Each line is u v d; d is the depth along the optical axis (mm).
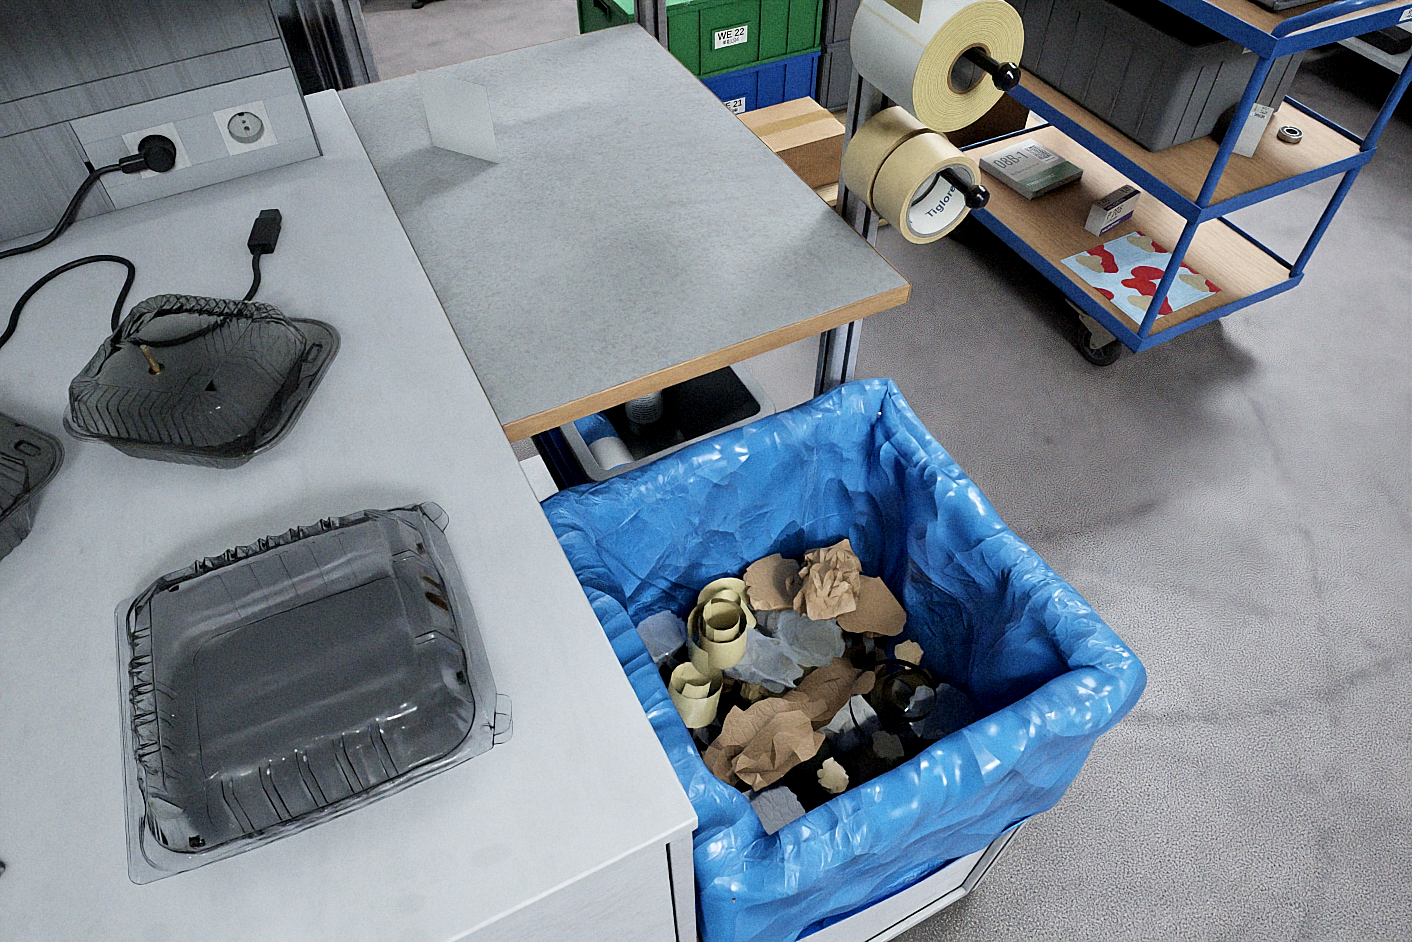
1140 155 1982
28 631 699
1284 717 1727
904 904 1371
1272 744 1692
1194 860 1558
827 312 954
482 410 850
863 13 850
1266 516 2037
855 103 978
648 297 969
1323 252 2666
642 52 1326
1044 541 1995
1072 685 945
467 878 584
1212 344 2404
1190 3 1688
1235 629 1851
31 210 1016
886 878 1028
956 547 1106
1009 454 2156
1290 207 2813
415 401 858
